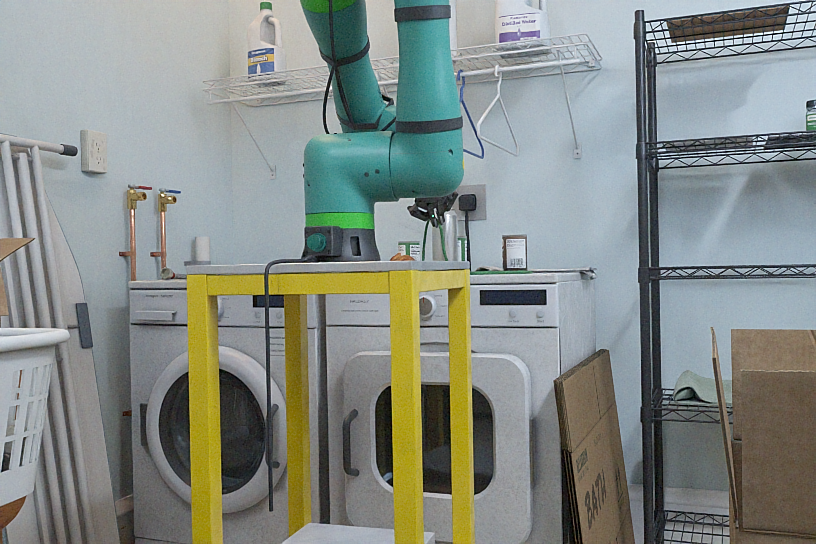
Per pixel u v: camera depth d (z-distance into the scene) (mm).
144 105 2532
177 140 2681
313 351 2079
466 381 1691
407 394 1318
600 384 2196
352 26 1549
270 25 2712
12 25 2069
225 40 2947
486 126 2613
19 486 1191
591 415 2012
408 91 1468
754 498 735
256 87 2749
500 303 1896
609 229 2473
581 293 2146
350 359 2003
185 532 2242
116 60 2419
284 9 2883
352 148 1511
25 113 2102
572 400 1821
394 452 1326
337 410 2064
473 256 2634
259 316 2127
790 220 2287
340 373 2060
